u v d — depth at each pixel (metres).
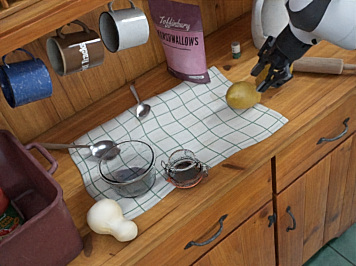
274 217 1.252
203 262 1.130
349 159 1.396
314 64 1.165
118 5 1.168
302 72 1.204
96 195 1.019
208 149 1.060
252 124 1.093
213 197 0.972
